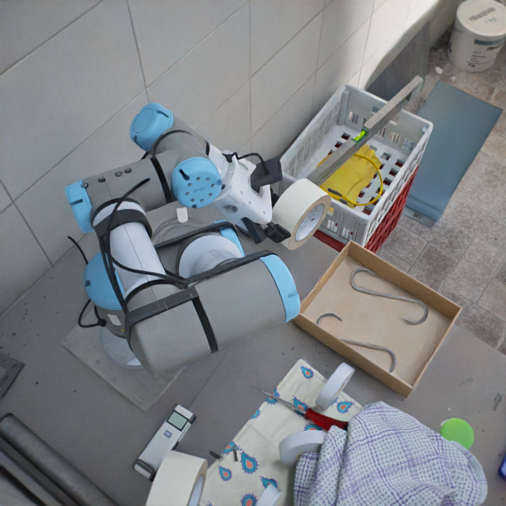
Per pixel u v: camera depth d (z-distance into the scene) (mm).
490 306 1975
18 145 854
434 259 2059
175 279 625
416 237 2101
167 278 623
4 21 725
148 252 656
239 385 940
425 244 2088
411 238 2099
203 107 1233
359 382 950
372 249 1959
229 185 863
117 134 1036
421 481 817
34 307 995
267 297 606
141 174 713
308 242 1078
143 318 580
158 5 947
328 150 1831
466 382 945
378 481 802
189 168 708
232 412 918
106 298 770
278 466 880
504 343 1911
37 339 967
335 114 1816
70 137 938
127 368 935
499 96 2464
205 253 761
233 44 1201
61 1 782
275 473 875
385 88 2243
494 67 2549
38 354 954
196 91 1177
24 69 790
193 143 753
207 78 1186
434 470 827
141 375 931
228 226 853
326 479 799
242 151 1512
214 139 1350
